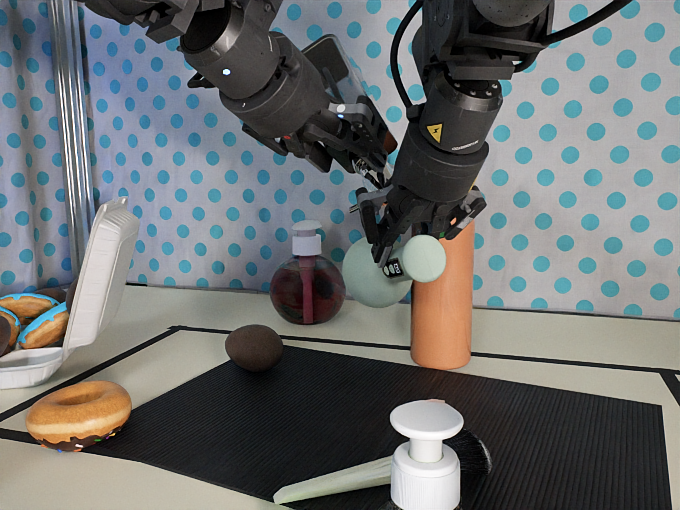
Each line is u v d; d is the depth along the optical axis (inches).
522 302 40.08
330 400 25.32
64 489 18.96
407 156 19.95
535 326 36.23
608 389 26.50
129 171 48.10
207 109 44.87
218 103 44.65
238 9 16.28
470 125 18.29
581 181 37.96
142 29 45.17
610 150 36.99
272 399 25.48
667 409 24.38
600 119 36.93
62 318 29.78
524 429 22.48
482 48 18.21
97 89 47.81
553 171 38.26
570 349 31.94
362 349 32.29
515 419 23.33
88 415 20.99
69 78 45.49
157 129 46.19
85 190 47.99
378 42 39.82
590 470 19.53
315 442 21.63
